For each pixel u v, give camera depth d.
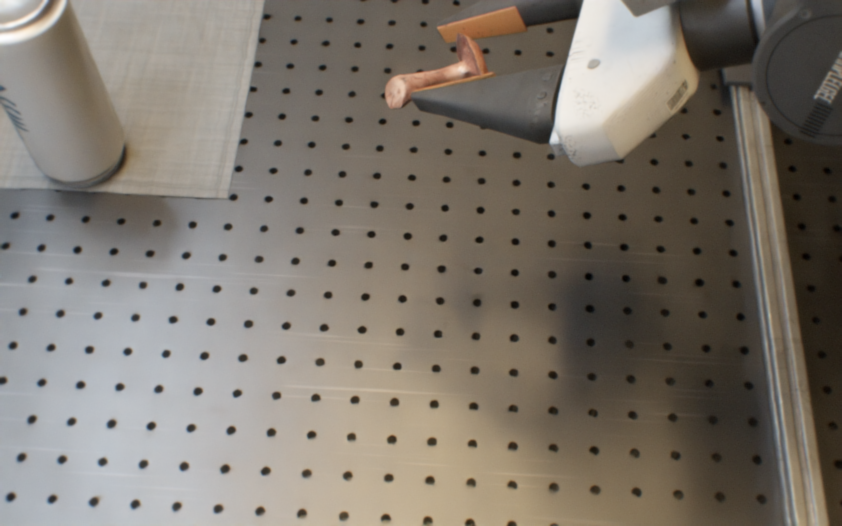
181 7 0.819
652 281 0.695
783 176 0.741
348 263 0.700
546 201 0.728
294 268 0.698
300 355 0.664
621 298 0.688
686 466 0.628
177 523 0.607
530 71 0.479
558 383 0.656
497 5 0.527
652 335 0.674
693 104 0.775
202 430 0.637
